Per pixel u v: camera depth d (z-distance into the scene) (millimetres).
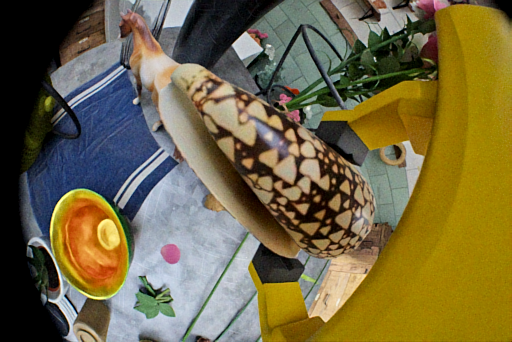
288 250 67
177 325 152
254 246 314
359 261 1512
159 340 112
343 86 177
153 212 177
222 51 200
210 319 202
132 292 116
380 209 1703
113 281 63
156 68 95
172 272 181
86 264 54
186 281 194
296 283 61
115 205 98
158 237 177
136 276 131
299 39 990
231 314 237
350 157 55
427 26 61
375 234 1690
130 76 128
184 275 195
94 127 91
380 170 1435
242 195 52
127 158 147
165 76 102
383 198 1601
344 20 712
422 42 104
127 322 84
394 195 1504
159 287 155
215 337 193
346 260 1615
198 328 178
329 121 54
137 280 130
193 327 172
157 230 178
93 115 84
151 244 165
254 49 524
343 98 199
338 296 1286
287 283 59
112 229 117
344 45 886
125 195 142
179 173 219
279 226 72
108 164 120
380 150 1232
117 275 70
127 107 137
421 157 1125
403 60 133
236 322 238
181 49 156
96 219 94
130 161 151
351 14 661
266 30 1014
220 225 265
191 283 200
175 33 177
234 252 277
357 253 1615
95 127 92
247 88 349
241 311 247
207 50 175
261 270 56
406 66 139
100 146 105
